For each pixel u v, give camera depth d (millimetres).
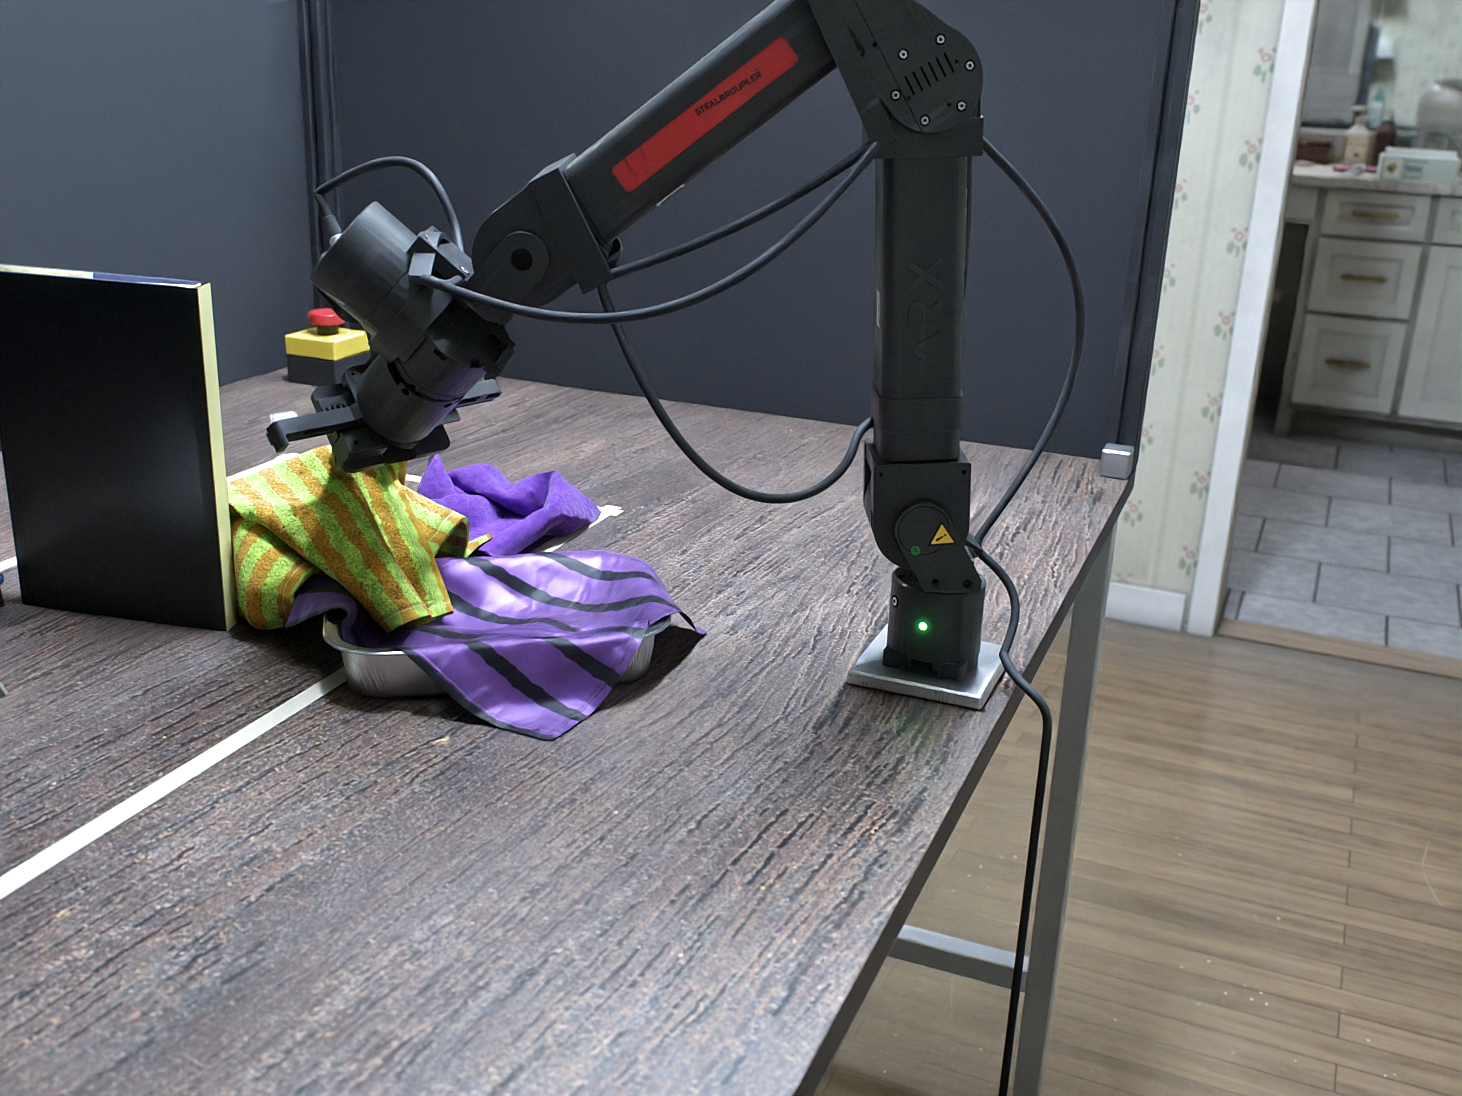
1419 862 2309
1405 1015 1941
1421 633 3222
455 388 892
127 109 1447
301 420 913
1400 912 2173
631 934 681
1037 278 1451
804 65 817
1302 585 3483
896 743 874
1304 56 2752
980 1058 1829
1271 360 5256
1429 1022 1929
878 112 805
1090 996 1955
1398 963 2051
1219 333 2974
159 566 988
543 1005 630
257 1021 613
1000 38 1397
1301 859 2305
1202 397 3025
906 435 891
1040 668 2968
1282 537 3819
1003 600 1103
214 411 951
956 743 877
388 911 692
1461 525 3973
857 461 1445
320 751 839
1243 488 4230
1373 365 4621
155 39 1466
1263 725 2756
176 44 1493
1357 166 4546
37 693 896
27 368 962
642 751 853
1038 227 1436
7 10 1301
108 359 945
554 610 1010
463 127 1647
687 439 1499
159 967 645
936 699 929
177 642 975
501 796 798
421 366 878
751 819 784
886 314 868
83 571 1004
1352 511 4057
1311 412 4822
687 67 1525
